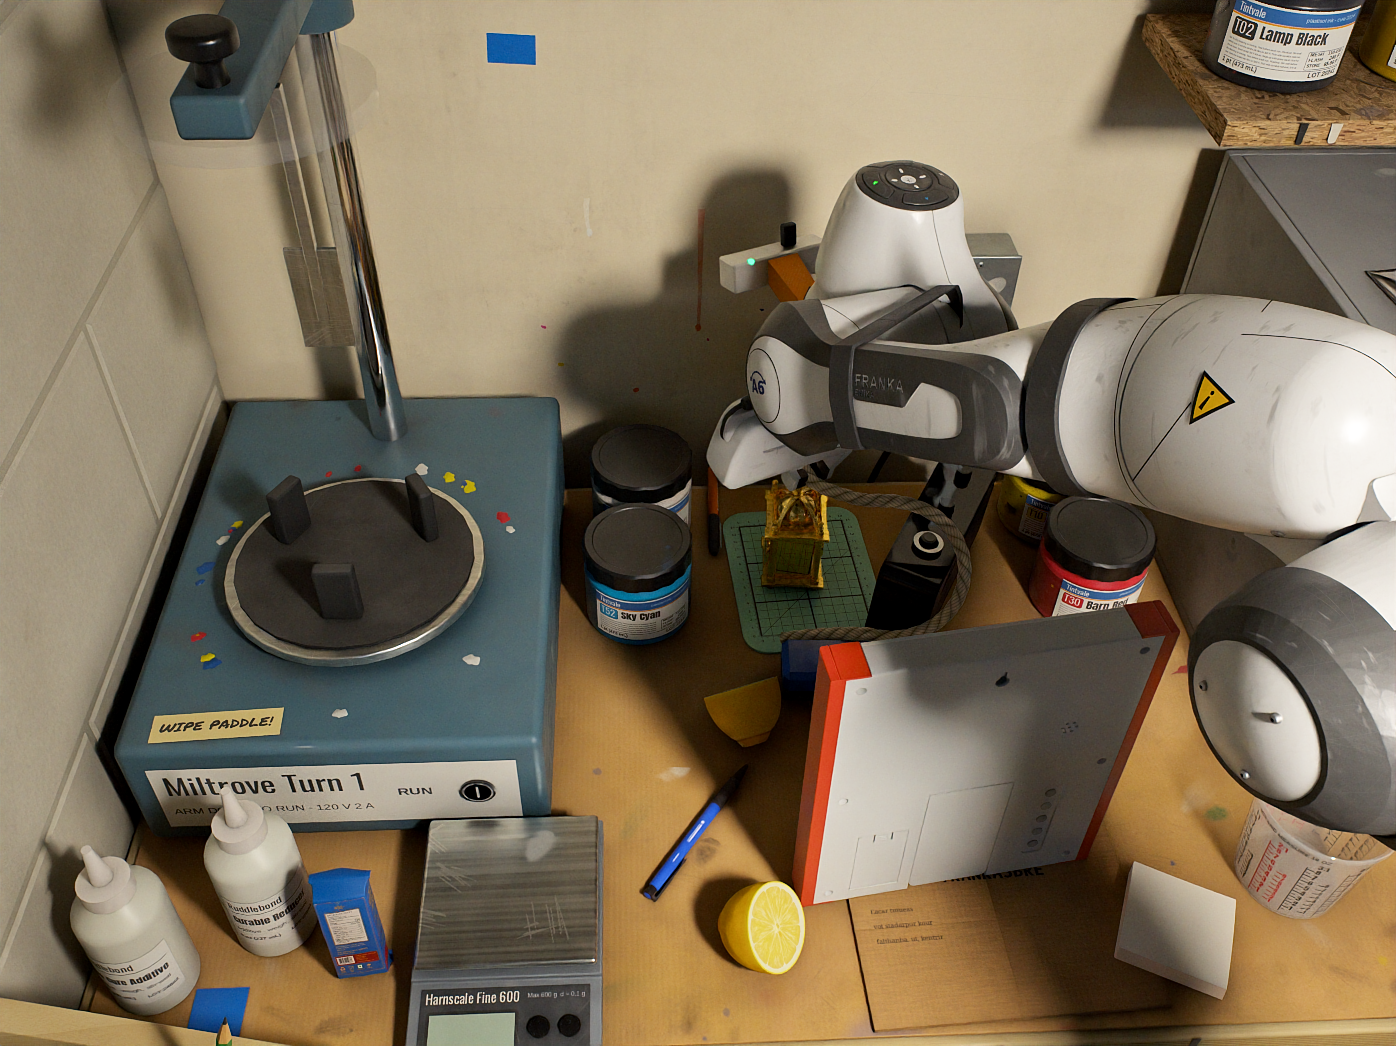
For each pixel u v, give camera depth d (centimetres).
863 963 90.2
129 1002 85.3
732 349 121.7
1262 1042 88.4
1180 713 107.5
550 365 122.0
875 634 107.7
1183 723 106.7
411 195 109.0
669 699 107.6
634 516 111.2
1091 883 95.1
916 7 100.0
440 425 115.0
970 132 107.5
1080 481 65.0
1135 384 59.5
